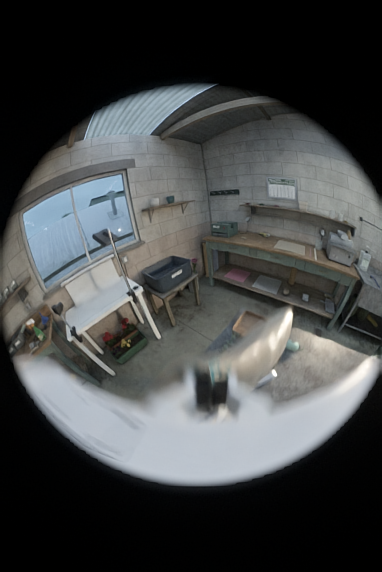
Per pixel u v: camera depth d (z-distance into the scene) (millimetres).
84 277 1206
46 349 610
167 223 1888
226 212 2275
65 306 1089
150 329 1879
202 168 1958
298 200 1380
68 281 1045
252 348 114
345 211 928
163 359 1468
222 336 648
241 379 101
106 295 1263
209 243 2115
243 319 712
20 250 497
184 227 2152
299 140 764
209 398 66
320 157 739
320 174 916
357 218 816
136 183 1313
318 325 1451
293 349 485
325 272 1140
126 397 1041
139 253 1712
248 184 1735
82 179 829
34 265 712
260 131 1010
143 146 1098
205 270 2820
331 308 1366
